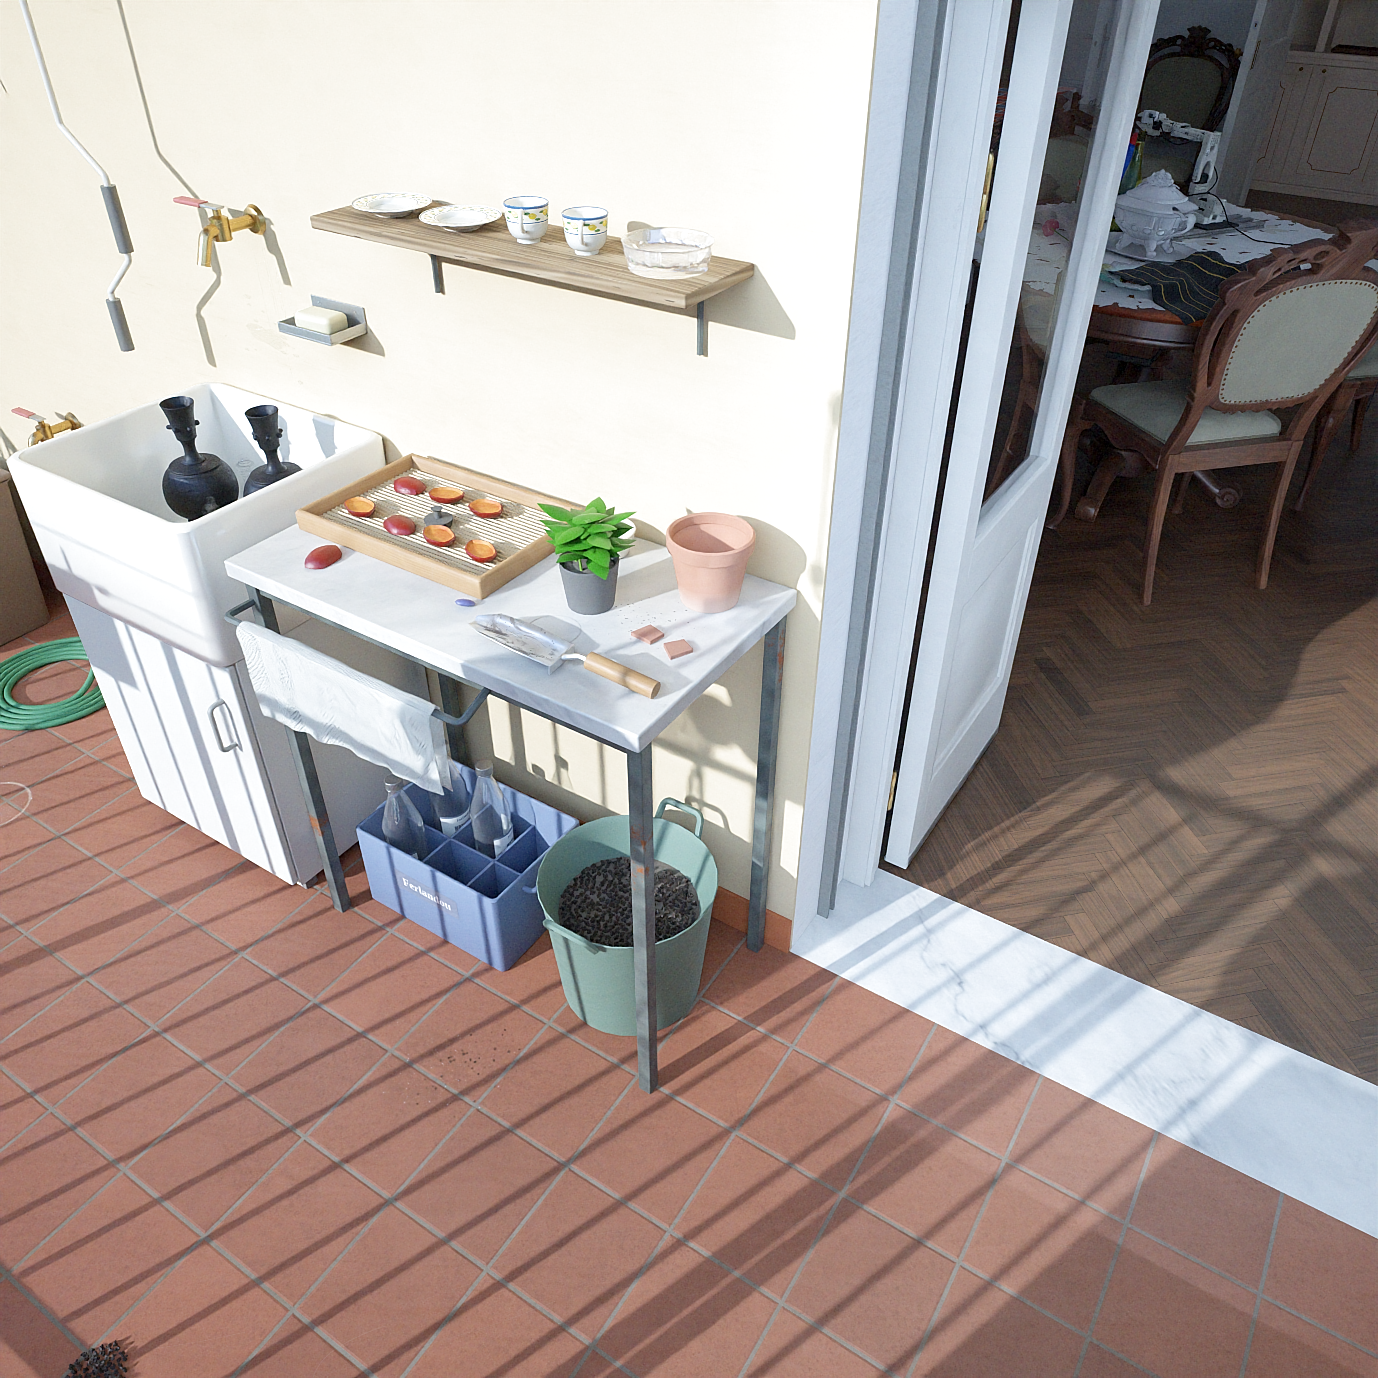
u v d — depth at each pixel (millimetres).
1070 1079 1940
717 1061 1962
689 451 1668
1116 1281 1663
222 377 2220
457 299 1767
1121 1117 1882
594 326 1646
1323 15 7023
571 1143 1833
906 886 2304
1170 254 3299
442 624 1596
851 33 1239
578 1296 1637
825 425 1516
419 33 1551
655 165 1456
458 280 1746
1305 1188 1783
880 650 1956
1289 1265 1684
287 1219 1725
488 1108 1883
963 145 1453
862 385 1530
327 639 2076
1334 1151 1835
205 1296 1630
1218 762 2635
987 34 1371
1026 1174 1798
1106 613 3156
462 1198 1756
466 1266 1670
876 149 1325
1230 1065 1966
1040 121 1474
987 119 1429
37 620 3025
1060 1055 1979
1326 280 2603
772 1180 1786
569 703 1450
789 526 1638
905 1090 1920
